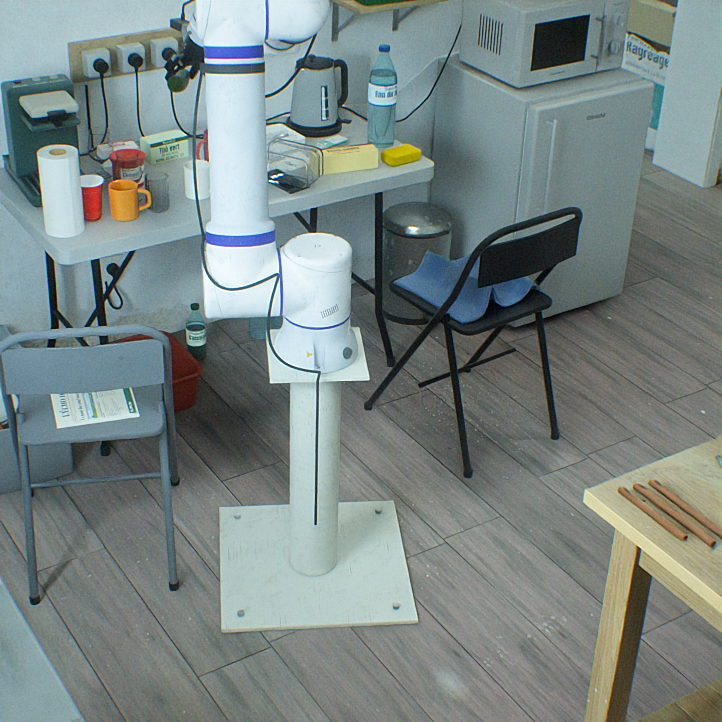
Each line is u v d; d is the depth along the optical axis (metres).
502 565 3.490
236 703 3.048
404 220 4.431
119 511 3.650
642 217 5.396
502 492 3.766
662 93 5.843
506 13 4.141
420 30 4.483
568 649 3.226
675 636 3.276
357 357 3.115
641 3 5.719
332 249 2.971
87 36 3.850
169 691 3.076
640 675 3.157
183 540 3.548
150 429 3.197
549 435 4.020
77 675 3.113
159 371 3.053
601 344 4.501
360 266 4.832
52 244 3.457
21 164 3.708
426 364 4.360
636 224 5.336
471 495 3.750
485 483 3.801
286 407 4.118
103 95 3.876
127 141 3.949
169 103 4.096
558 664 3.181
